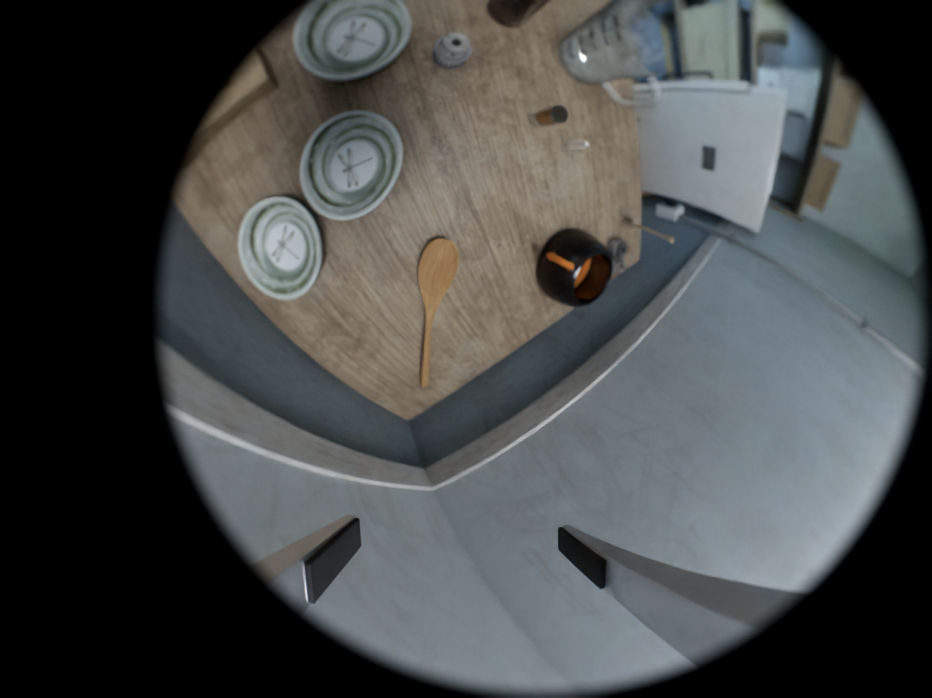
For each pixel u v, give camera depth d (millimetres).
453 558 112
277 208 60
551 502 188
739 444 160
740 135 265
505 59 106
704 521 110
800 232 437
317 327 139
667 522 129
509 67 115
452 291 240
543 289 306
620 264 381
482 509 187
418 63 72
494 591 91
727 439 174
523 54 108
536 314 352
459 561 113
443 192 172
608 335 355
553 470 221
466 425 286
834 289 211
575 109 184
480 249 234
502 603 77
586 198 282
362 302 170
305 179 66
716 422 198
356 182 106
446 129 133
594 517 162
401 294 199
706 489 140
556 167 227
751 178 321
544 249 291
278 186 56
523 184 218
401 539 90
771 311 274
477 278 252
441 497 199
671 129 438
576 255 257
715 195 471
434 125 124
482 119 145
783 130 321
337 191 98
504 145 176
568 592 86
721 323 304
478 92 122
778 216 565
